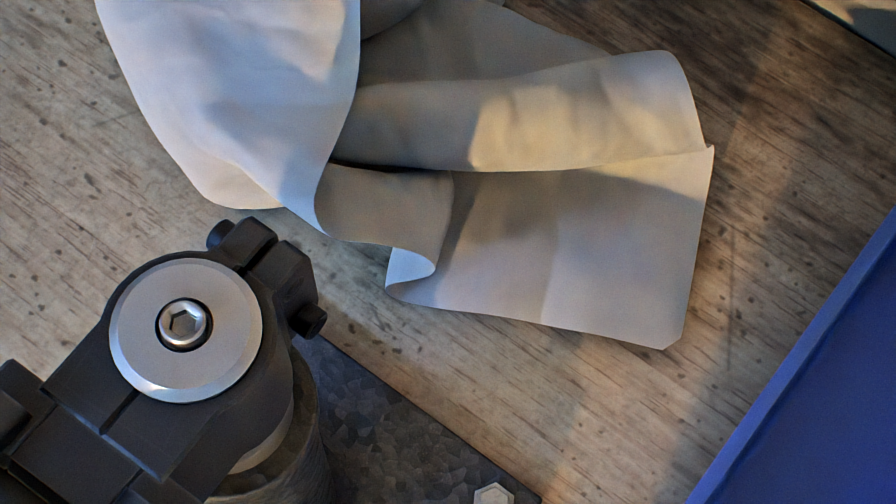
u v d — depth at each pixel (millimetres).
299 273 338
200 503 315
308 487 422
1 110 554
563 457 510
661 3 572
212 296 325
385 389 510
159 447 318
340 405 507
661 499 505
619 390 518
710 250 537
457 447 503
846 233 540
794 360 471
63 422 320
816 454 509
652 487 507
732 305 530
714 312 529
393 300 529
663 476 508
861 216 542
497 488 493
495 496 492
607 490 506
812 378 519
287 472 378
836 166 549
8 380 323
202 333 320
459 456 502
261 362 324
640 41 566
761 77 561
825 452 510
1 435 313
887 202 544
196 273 327
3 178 544
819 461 508
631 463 510
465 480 499
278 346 331
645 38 567
